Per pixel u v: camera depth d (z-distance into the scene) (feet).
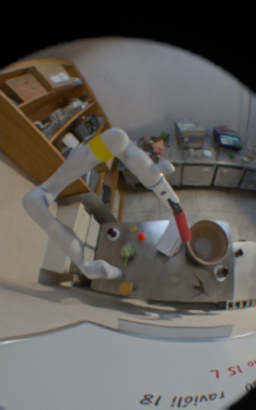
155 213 6.307
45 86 1.251
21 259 3.116
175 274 2.342
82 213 4.110
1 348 0.364
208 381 0.244
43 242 3.927
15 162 2.524
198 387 0.230
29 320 0.986
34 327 0.884
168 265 2.464
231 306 1.975
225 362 0.342
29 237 3.402
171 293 2.242
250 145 2.595
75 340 0.840
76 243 1.548
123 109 4.183
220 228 1.904
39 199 1.083
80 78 2.230
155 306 3.006
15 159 2.413
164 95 2.900
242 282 1.824
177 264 2.393
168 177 5.039
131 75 2.152
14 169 2.609
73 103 2.747
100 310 2.148
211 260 1.921
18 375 0.239
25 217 3.234
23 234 3.196
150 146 4.519
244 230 3.994
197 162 3.873
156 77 2.006
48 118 2.270
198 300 1.958
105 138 0.746
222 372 0.260
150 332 1.090
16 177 2.738
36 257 3.644
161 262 2.546
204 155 3.751
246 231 3.924
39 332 0.765
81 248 1.628
